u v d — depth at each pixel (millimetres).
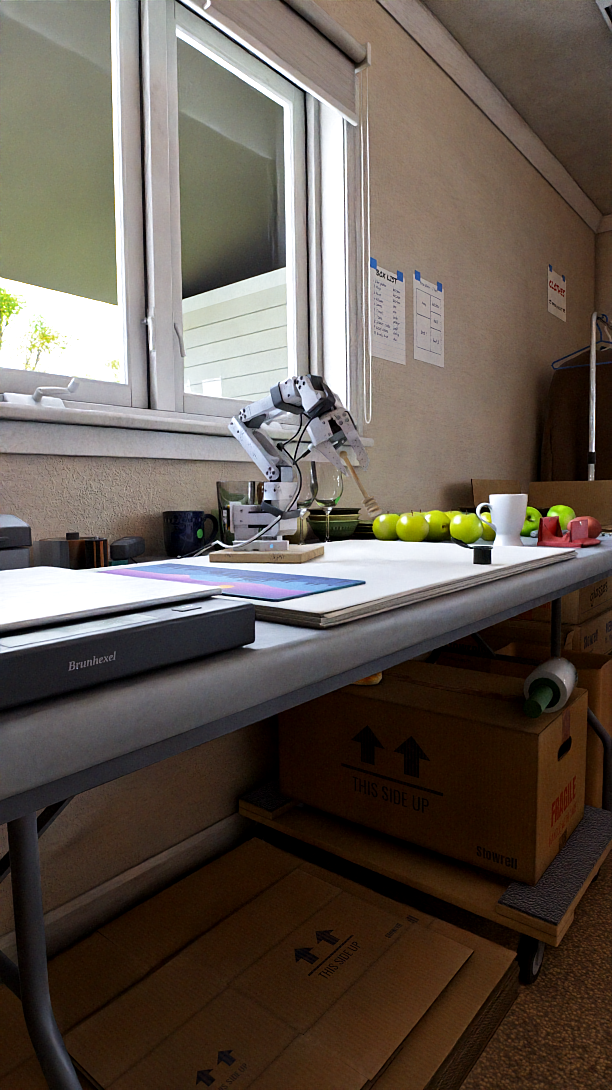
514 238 2774
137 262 1421
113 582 589
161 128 1420
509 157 2706
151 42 1387
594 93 2478
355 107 1813
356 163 1826
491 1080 913
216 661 477
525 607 1002
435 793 1267
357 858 1310
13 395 1179
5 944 1115
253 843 1425
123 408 1377
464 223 2399
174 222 1495
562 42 2185
